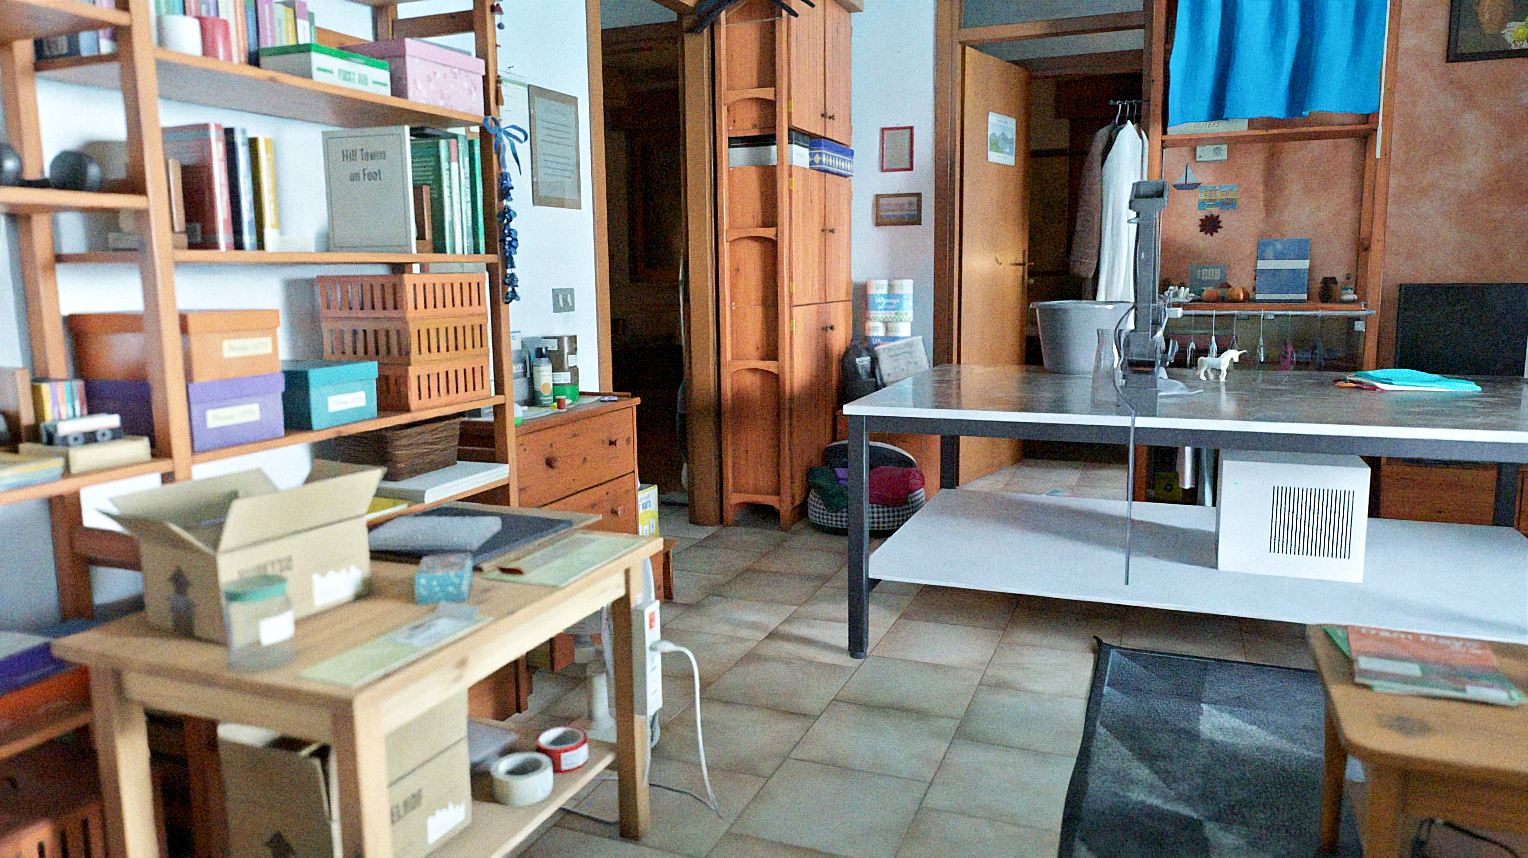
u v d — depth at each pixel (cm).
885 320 481.7
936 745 235.1
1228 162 431.3
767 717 251.0
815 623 317.2
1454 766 136.8
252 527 141.1
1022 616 321.1
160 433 163.5
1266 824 199.3
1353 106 376.9
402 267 249.3
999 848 193.3
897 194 484.3
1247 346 435.5
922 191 481.3
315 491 147.4
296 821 145.8
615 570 177.9
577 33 324.9
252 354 178.8
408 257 210.8
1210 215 436.5
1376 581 275.6
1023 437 262.1
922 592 346.1
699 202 419.7
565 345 296.2
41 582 177.5
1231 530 284.6
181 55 161.5
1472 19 392.3
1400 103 405.6
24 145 166.6
